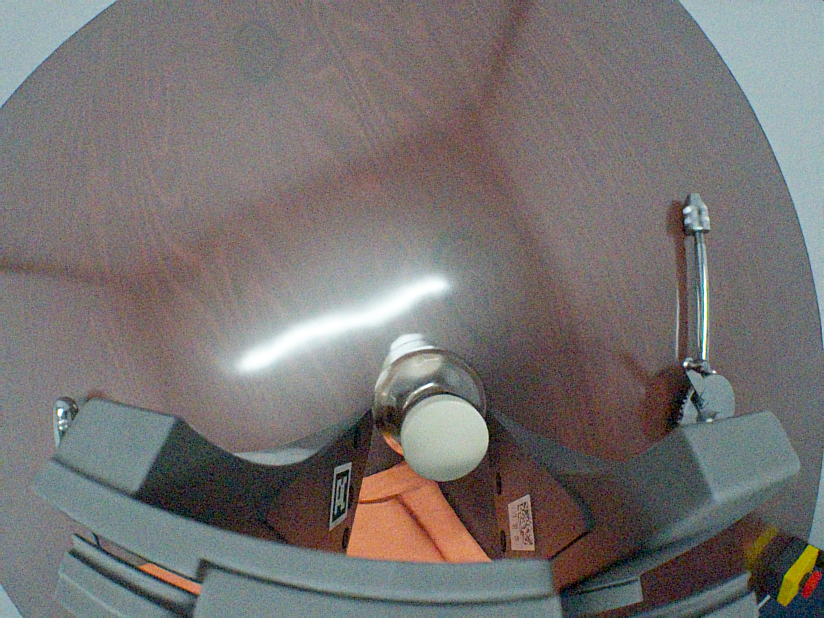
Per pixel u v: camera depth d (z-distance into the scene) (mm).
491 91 208
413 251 204
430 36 209
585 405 204
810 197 191
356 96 206
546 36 212
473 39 210
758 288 212
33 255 195
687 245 210
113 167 200
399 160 205
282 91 205
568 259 207
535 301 205
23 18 126
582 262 207
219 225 201
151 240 199
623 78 213
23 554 181
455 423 100
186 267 200
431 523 193
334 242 203
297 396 200
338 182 204
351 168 204
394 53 207
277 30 206
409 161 205
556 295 206
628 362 206
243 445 198
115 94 201
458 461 99
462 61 209
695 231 199
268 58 205
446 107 207
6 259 193
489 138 207
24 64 178
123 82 201
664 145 212
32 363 192
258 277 201
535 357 204
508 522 95
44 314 194
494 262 205
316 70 206
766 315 212
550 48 212
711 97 217
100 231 198
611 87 212
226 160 202
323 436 94
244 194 202
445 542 192
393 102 206
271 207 202
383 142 205
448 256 204
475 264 205
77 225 197
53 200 197
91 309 196
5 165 195
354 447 112
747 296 211
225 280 200
